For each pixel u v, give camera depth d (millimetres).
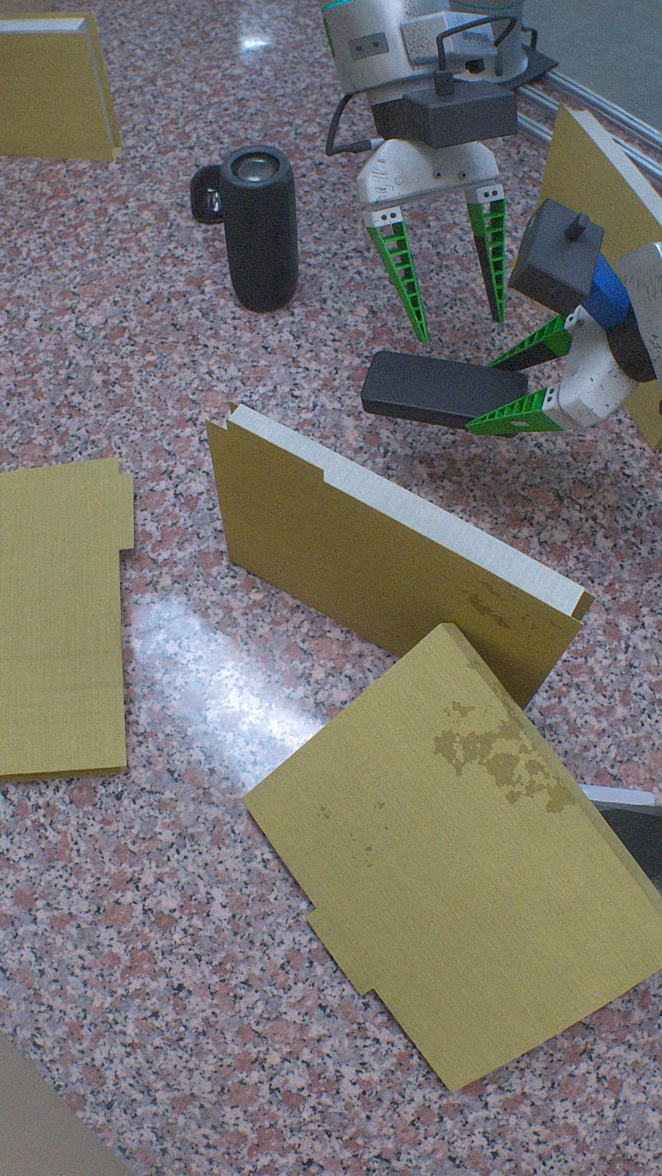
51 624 796
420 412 745
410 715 674
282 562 783
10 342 957
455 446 896
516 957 628
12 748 752
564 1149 643
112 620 797
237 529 779
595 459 890
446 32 513
